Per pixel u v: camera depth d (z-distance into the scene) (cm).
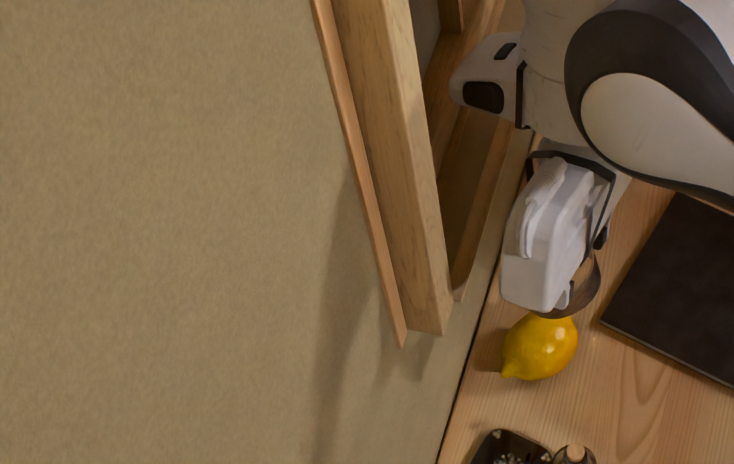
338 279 66.6
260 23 48.3
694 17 57.2
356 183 66.0
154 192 42.0
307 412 65.9
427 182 69.8
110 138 38.1
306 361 63.8
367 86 60.4
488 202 89.4
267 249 54.5
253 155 50.5
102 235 38.9
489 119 93.3
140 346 43.4
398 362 85.6
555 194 74.3
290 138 54.5
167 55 40.8
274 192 53.9
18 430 35.9
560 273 75.6
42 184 34.6
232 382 53.5
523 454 106.8
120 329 41.5
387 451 88.2
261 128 50.8
